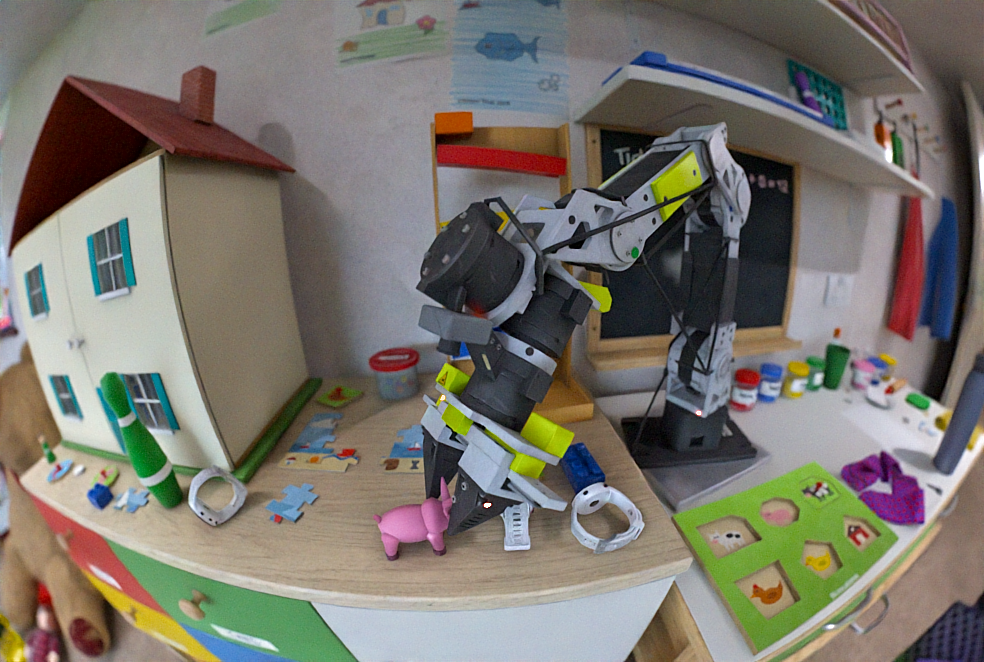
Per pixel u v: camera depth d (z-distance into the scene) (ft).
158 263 0.861
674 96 1.155
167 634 1.070
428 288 0.771
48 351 0.897
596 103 1.393
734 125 1.377
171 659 1.578
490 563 0.880
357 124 1.709
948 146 1.575
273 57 1.488
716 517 1.149
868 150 1.091
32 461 1.221
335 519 1.030
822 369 1.895
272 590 0.753
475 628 0.839
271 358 1.576
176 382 1.006
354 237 1.926
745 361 2.365
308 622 0.829
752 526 1.052
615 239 0.844
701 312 1.351
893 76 0.960
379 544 0.943
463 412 0.856
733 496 1.233
